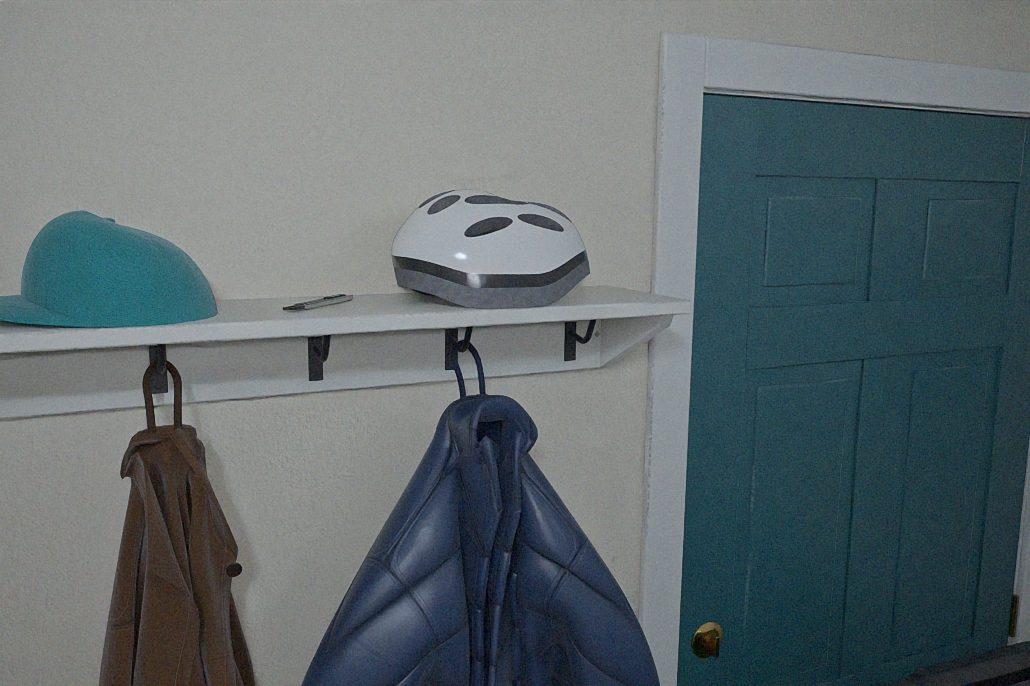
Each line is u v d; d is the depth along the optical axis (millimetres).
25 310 815
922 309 1582
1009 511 1781
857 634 1635
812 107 1402
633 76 1251
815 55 1368
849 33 1412
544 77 1191
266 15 1025
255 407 1087
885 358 1559
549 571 1087
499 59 1159
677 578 1403
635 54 1247
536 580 1092
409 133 1120
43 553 1006
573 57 1205
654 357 1320
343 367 1109
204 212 1027
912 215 1536
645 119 1270
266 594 1128
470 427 1022
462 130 1151
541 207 1047
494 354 1200
